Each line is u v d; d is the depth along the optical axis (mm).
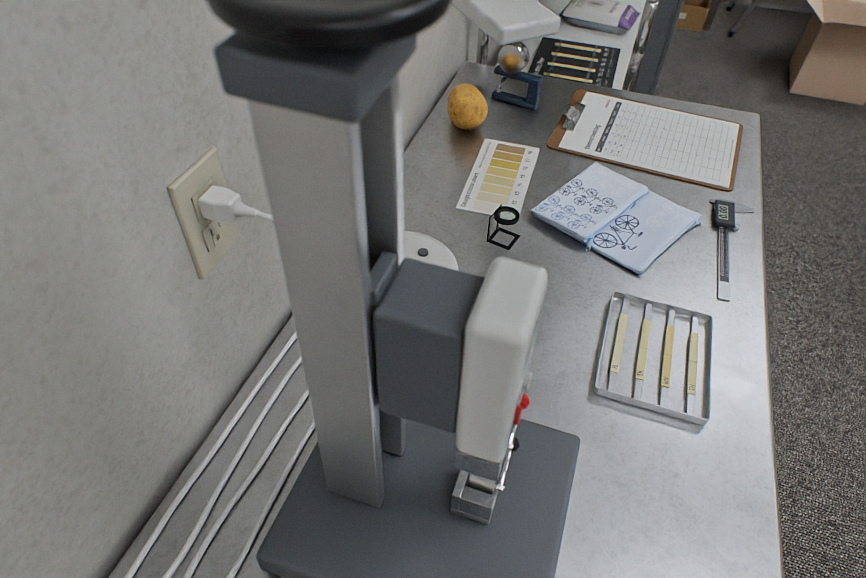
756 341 813
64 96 430
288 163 329
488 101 1221
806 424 1671
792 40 3334
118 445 578
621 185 1016
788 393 1738
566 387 749
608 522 636
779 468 1577
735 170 1077
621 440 702
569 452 644
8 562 494
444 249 884
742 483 673
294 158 325
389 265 420
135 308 550
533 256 911
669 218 965
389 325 405
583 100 1228
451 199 999
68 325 484
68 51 425
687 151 1113
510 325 373
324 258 372
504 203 993
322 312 410
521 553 571
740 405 742
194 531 610
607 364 774
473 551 571
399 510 595
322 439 535
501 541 578
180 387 648
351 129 304
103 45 450
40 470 498
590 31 1743
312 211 348
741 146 1137
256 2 256
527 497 609
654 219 964
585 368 771
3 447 459
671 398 742
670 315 828
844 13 2929
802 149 2605
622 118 1185
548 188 1029
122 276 525
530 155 1091
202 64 554
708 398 732
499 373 392
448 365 414
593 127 1159
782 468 1577
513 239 933
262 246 733
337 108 286
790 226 2250
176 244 581
